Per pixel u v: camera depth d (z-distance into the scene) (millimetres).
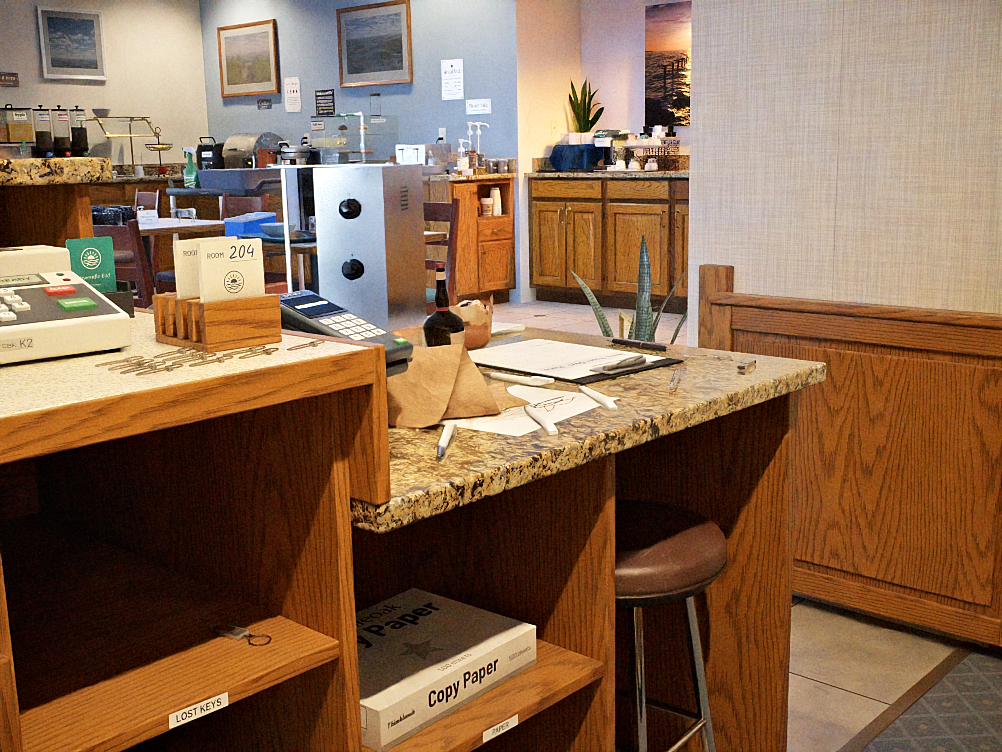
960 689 2288
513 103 7847
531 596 1532
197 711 1001
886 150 2444
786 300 2567
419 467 1203
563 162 7900
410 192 3732
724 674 1902
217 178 6701
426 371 1400
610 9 8015
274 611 1189
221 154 9631
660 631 1980
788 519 1780
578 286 7813
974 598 2393
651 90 7849
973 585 2390
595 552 1441
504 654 1405
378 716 1243
